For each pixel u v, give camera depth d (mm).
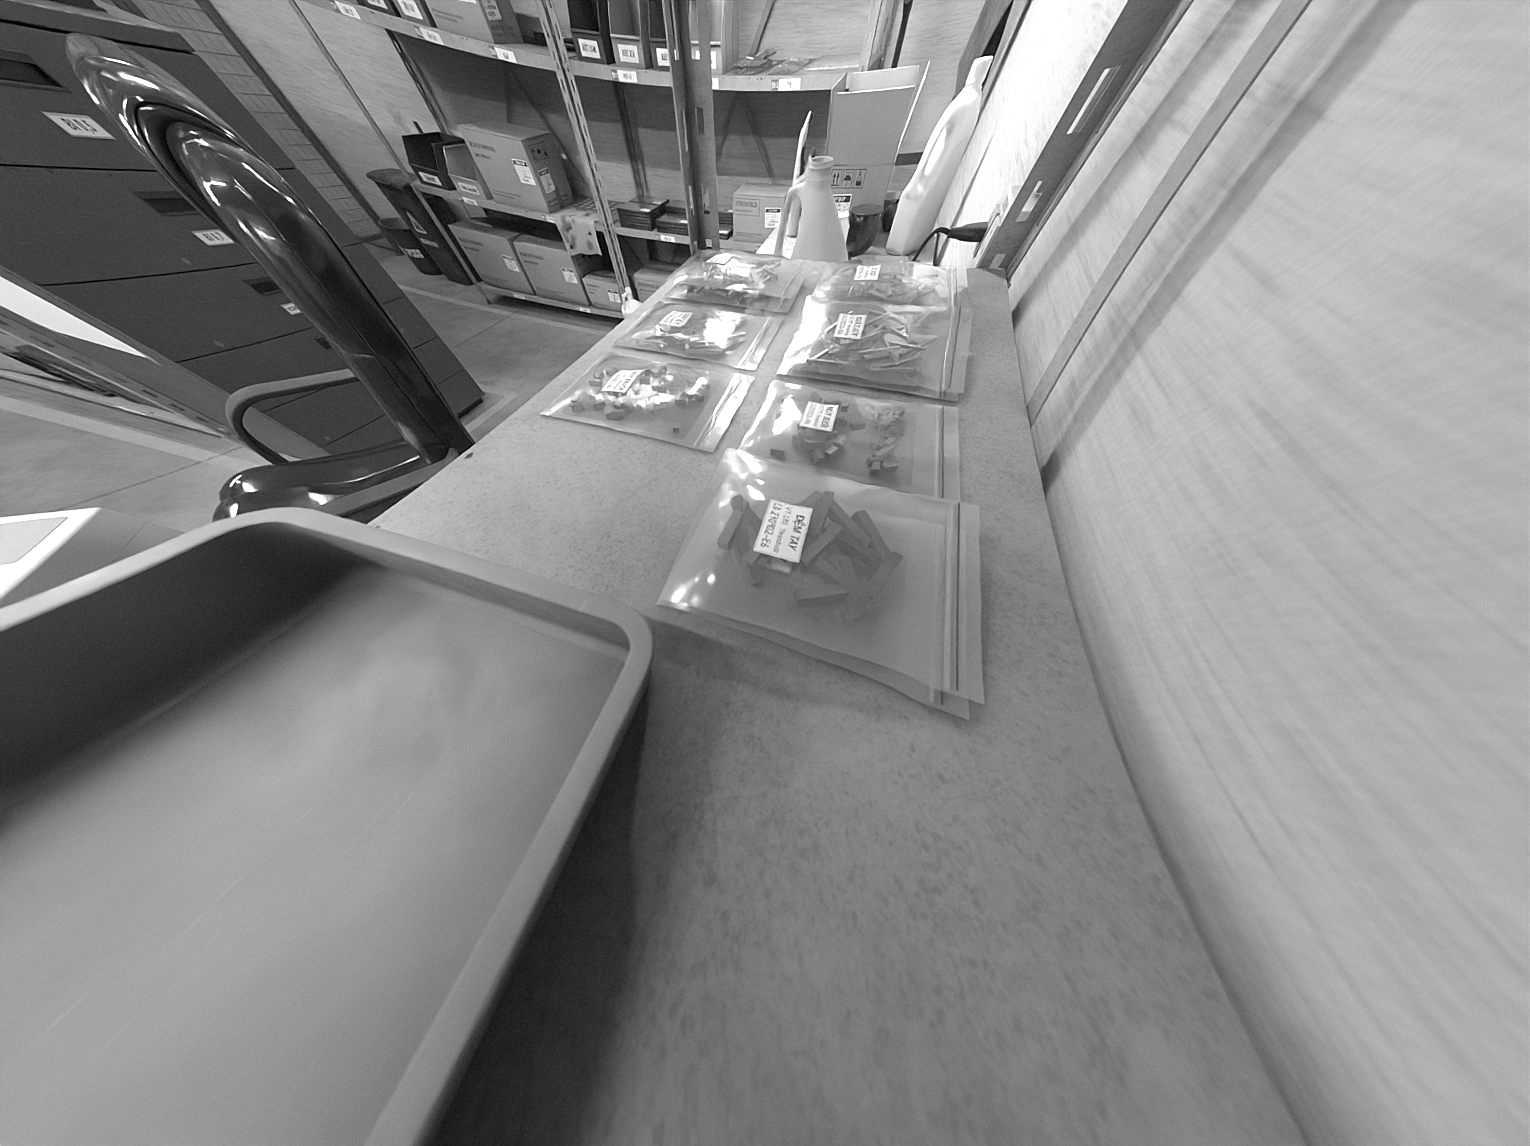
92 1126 111
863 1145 102
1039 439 300
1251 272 200
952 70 1689
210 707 160
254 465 1742
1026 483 233
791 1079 105
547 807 133
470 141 2081
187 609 160
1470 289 143
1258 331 185
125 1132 110
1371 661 127
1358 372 153
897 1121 103
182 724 157
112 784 148
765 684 161
